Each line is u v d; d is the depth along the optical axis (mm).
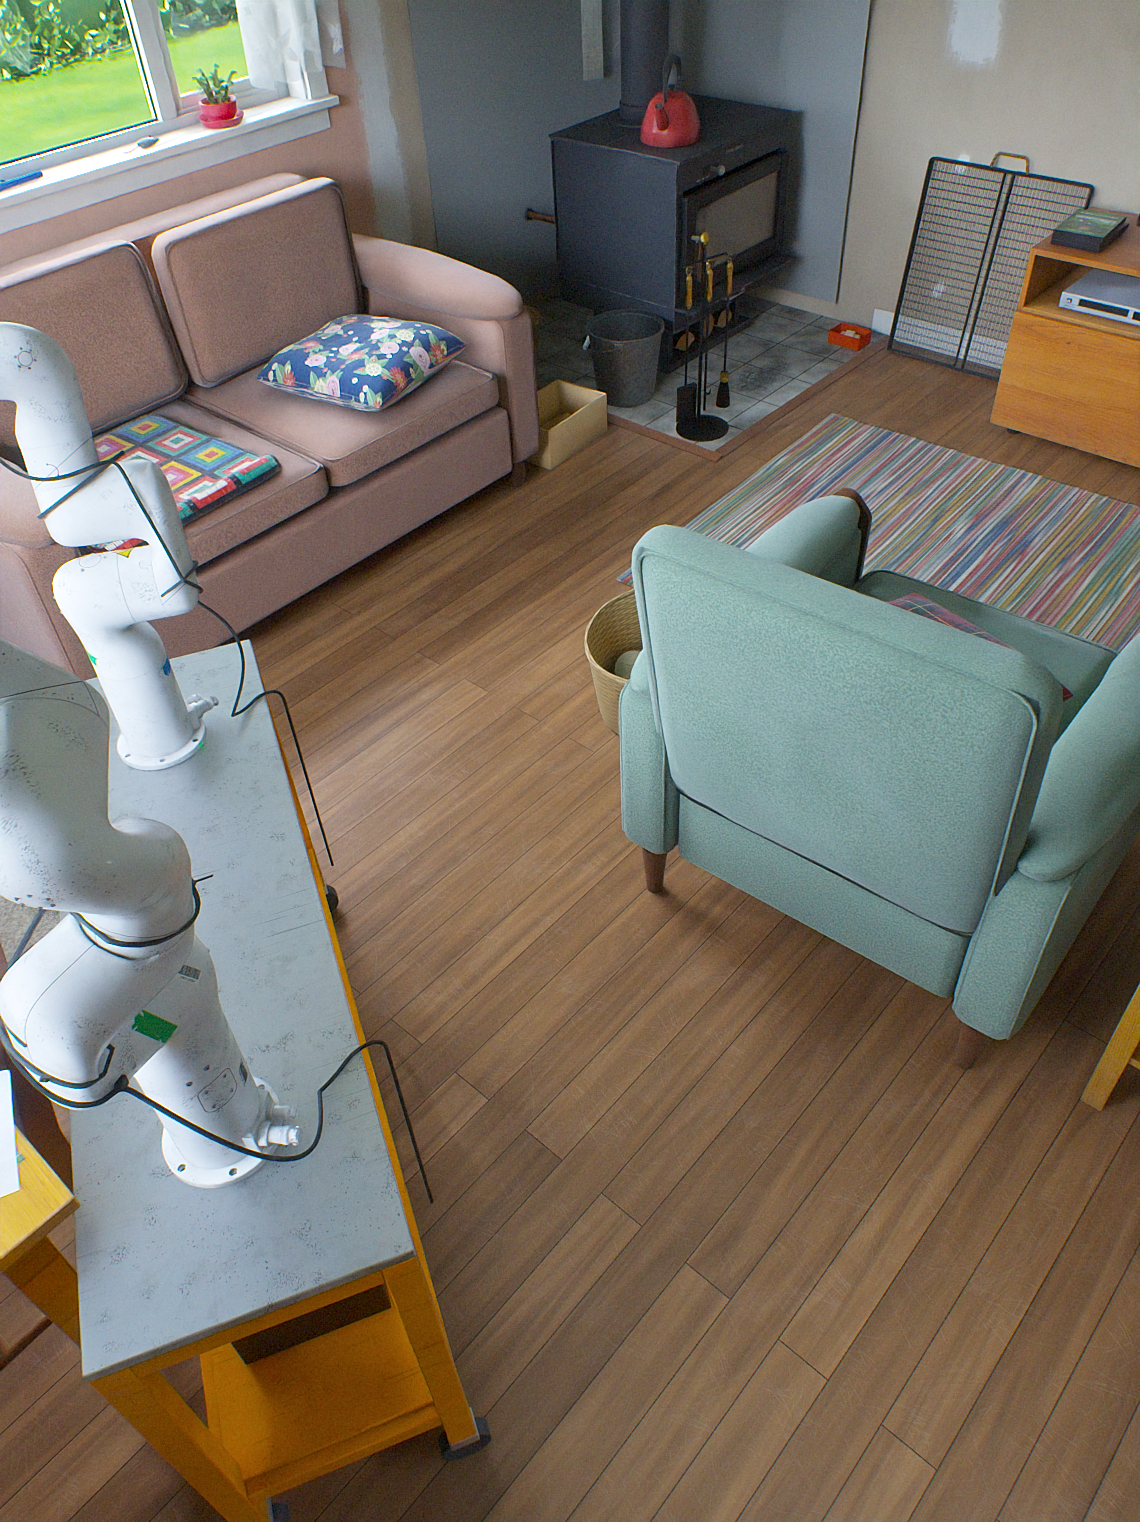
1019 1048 1973
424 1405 1412
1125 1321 1644
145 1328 1052
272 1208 1130
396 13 3398
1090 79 3218
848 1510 1492
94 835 735
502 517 3314
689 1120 1904
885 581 2259
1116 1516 1473
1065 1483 1502
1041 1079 1928
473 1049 2024
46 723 759
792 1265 1724
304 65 3236
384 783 2529
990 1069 1947
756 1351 1638
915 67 3516
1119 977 2069
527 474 3488
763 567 1496
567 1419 1586
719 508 3283
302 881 1441
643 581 1639
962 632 1376
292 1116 1171
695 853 2099
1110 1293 1673
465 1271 1740
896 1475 1518
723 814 1943
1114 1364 1603
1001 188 3523
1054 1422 1554
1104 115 3244
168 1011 974
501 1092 1959
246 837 1502
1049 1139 1850
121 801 1563
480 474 3204
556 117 4014
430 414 2947
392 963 2169
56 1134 1394
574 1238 1769
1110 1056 1791
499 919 2234
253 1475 1363
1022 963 1673
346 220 3147
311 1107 1209
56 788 734
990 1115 1885
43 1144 1384
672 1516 1496
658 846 2119
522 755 2573
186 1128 1094
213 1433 1408
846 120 3721
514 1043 2028
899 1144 1856
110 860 735
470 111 3722
